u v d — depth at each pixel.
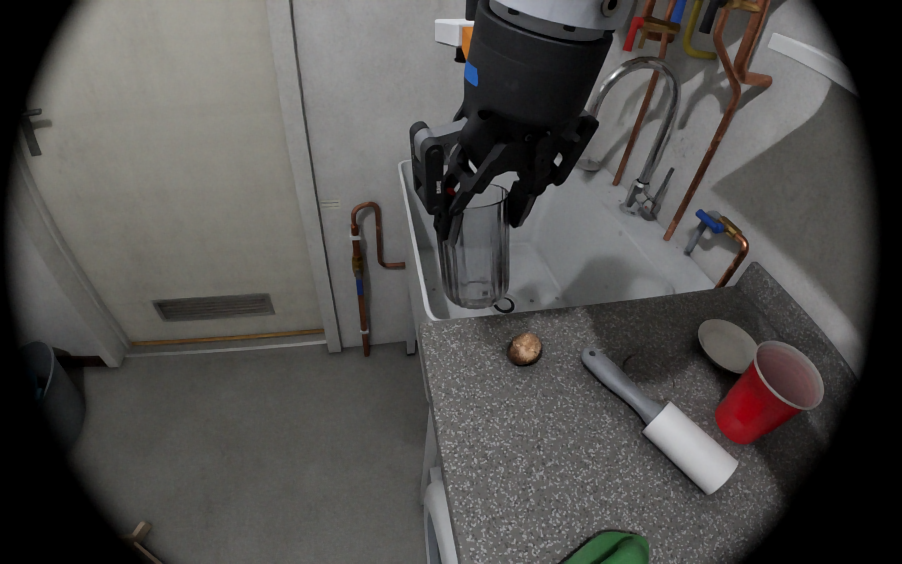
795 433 0.449
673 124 0.829
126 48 0.826
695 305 0.633
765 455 0.428
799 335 0.550
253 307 1.460
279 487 1.132
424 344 0.538
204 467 1.146
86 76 0.837
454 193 0.272
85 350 1.309
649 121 0.905
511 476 0.410
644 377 0.518
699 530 0.364
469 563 0.342
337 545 1.025
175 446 1.182
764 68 0.593
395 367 1.506
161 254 1.224
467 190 0.253
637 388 0.466
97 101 0.883
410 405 1.389
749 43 0.531
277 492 1.120
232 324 1.498
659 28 0.670
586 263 1.001
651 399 0.492
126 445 1.153
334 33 0.829
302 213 1.092
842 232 0.487
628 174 1.001
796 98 0.542
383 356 1.540
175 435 1.211
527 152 0.257
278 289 1.422
